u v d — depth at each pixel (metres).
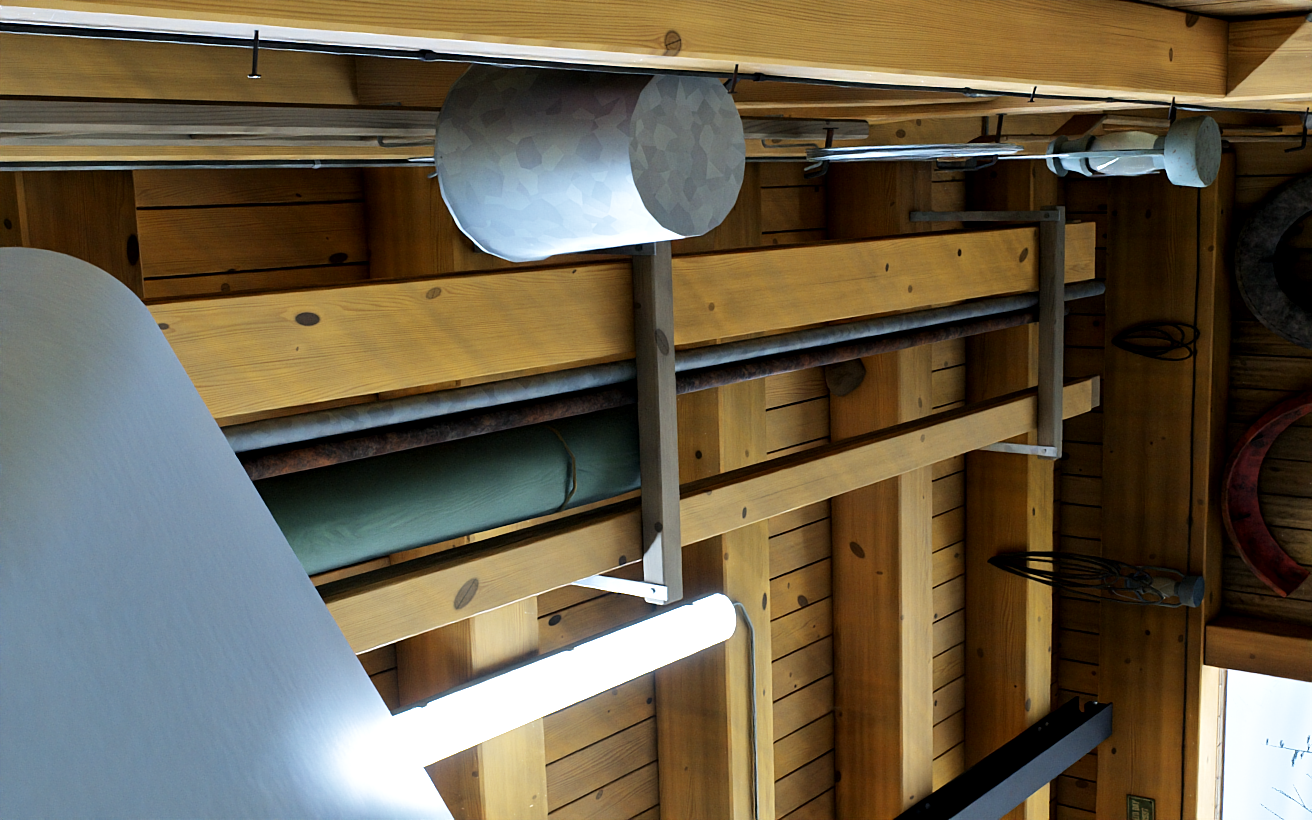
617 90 1.525
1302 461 5.551
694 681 4.019
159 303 2.093
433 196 3.052
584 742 3.899
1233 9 2.253
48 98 1.428
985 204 5.218
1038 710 5.524
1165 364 5.579
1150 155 2.492
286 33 1.039
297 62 2.384
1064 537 6.145
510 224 1.624
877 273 3.592
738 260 3.148
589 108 1.530
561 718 3.820
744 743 4.035
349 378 2.366
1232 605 5.790
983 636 5.500
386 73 2.484
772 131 2.353
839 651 4.806
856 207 4.506
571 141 1.534
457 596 2.592
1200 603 5.585
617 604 3.955
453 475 2.580
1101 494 6.022
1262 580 5.477
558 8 1.190
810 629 4.712
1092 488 6.040
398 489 2.486
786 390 4.490
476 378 3.137
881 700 4.744
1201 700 5.721
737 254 3.143
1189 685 5.729
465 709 3.071
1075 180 5.874
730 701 3.967
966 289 3.952
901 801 4.766
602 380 2.846
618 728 4.004
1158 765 5.855
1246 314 5.578
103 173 2.440
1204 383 5.507
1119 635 5.860
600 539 2.877
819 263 3.391
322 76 2.424
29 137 1.711
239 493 0.053
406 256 3.125
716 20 1.350
